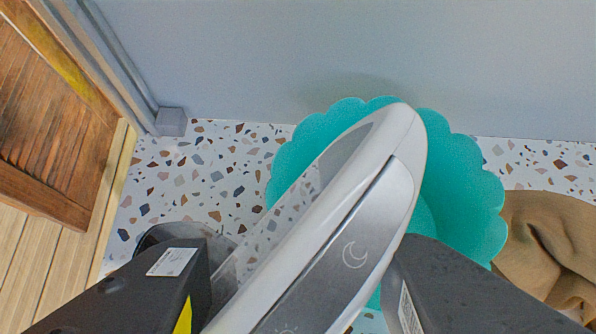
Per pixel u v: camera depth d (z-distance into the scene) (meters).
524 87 0.369
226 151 0.457
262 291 0.090
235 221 0.420
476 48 0.326
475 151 0.319
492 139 0.457
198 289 0.101
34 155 1.018
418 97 0.398
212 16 0.318
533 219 0.364
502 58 0.335
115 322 0.075
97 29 0.327
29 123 0.993
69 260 1.231
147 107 0.439
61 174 1.131
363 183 0.099
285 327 0.088
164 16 0.322
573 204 0.366
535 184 0.431
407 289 0.088
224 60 0.369
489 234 0.306
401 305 0.092
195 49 0.358
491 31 0.308
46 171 1.066
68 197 1.157
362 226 0.095
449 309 0.076
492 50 0.327
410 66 0.355
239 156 0.454
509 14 0.291
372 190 0.098
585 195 0.424
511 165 0.442
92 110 1.271
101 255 1.237
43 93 1.038
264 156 0.454
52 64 1.063
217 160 0.453
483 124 0.435
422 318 0.078
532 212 0.385
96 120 1.295
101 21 0.324
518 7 0.284
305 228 0.095
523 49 0.323
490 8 0.287
